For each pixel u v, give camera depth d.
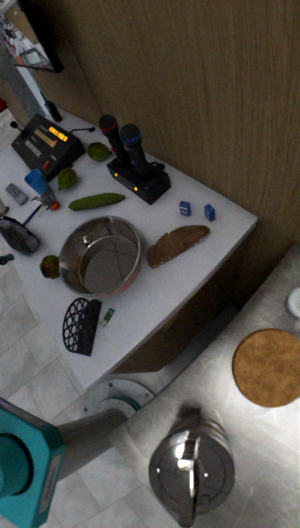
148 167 0.678
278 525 0.223
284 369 0.367
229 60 0.345
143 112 0.678
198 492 0.221
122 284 0.525
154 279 0.588
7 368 1.460
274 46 0.269
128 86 0.635
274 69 0.296
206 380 0.427
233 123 0.444
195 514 0.199
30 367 1.427
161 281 0.580
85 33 0.582
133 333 0.527
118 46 0.530
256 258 0.747
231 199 0.640
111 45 0.546
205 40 0.348
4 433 0.463
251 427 0.349
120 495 0.870
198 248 0.598
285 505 0.242
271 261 0.680
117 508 0.828
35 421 0.500
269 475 0.286
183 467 0.205
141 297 0.572
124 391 1.169
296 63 0.262
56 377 1.349
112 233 0.691
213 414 0.385
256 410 0.364
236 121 0.433
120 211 0.741
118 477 0.932
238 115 0.419
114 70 0.624
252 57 0.309
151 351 0.731
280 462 0.294
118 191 0.790
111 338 0.535
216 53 0.353
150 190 0.677
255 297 0.489
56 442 0.464
